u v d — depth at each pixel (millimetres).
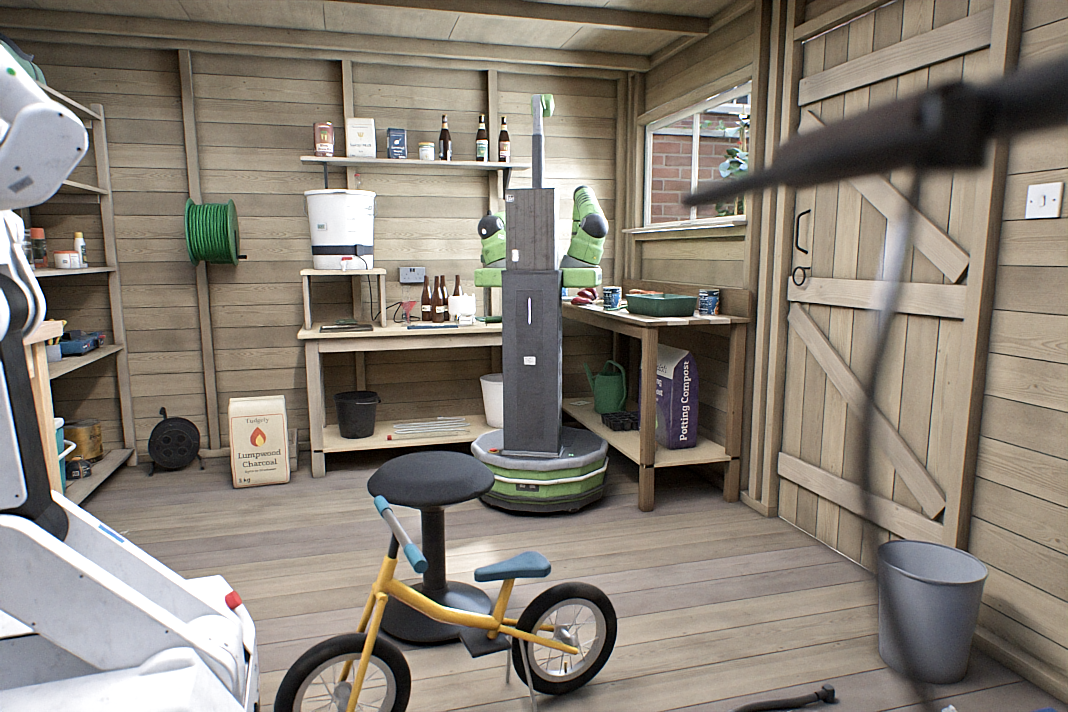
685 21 3137
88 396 3631
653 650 1941
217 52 3519
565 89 4047
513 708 1697
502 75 3939
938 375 2082
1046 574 1783
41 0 2908
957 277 1977
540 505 2878
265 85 3625
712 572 2411
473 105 3922
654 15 3095
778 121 2737
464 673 1839
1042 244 1753
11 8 2986
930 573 1948
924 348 2128
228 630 1400
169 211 3597
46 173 1016
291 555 2562
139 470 3576
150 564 1379
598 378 3857
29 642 1364
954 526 1994
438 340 3507
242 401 3280
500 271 2911
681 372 3093
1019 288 1818
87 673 1408
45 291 3505
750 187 258
